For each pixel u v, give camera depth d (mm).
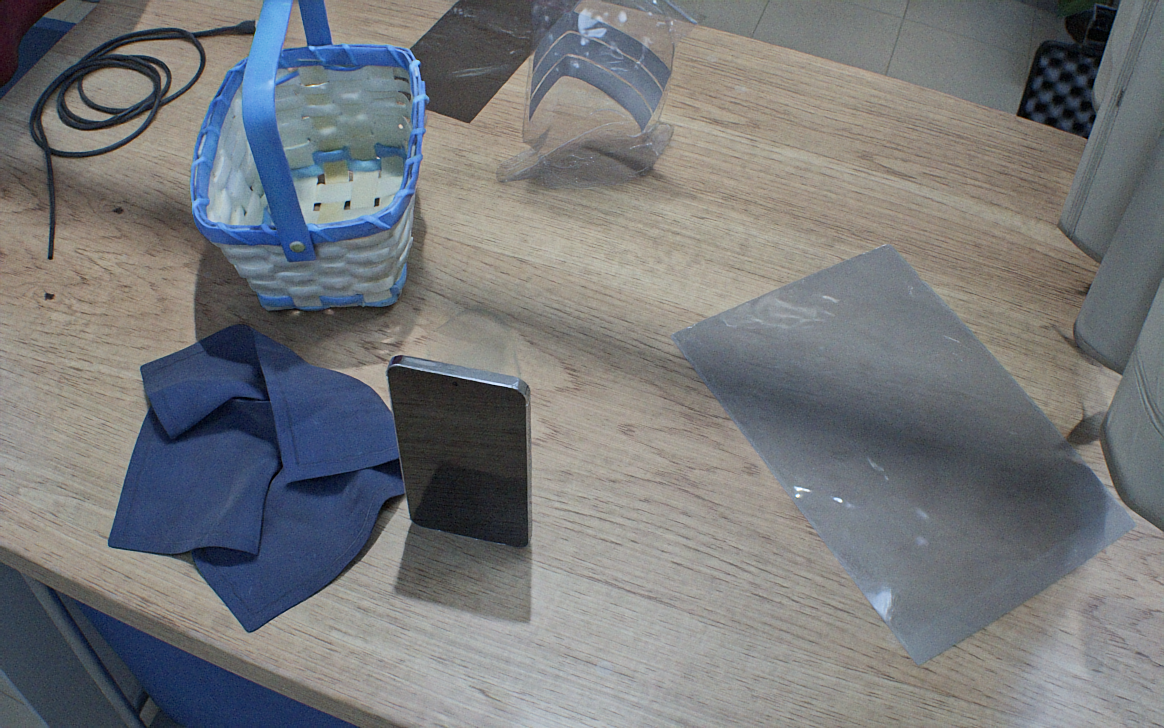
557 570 765
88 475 800
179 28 1098
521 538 764
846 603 752
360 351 870
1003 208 974
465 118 1025
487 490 730
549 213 957
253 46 716
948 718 702
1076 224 813
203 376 837
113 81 1063
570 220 952
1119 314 701
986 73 2571
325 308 884
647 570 766
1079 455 822
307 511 784
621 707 709
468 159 994
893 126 1033
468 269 919
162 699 1380
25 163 995
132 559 762
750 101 1047
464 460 711
